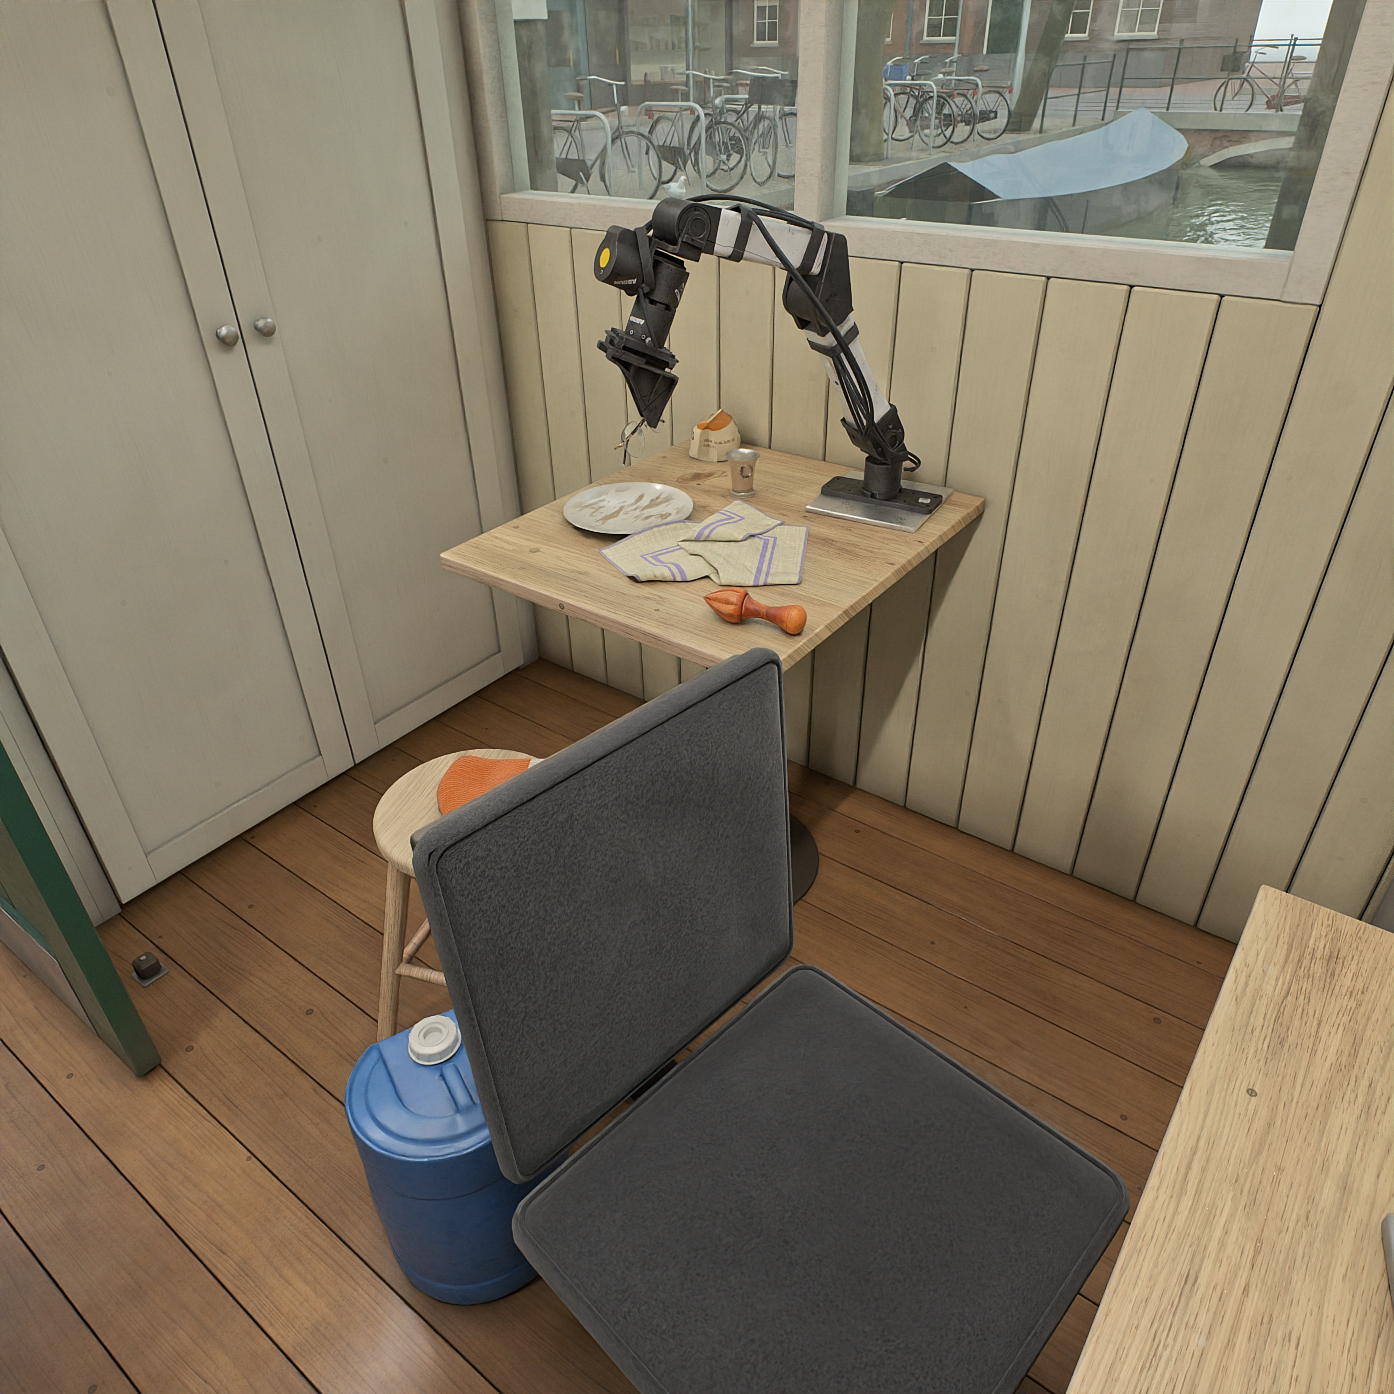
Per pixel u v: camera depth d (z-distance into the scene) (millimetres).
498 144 2033
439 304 2084
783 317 1800
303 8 1676
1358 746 1538
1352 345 1311
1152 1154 1491
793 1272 919
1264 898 928
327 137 1779
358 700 2239
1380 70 1174
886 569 1494
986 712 1925
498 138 2028
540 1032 907
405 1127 1176
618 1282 911
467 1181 1172
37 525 1601
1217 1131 732
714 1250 932
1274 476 1437
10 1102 1604
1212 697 1642
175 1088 1620
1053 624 1754
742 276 1813
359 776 2305
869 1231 945
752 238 1331
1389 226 1233
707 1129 1026
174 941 1888
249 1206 1452
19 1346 1300
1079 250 1460
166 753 1911
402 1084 1251
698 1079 1080
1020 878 1983
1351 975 850
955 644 1898
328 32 1722
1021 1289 893
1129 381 1496
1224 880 1782
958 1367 842
